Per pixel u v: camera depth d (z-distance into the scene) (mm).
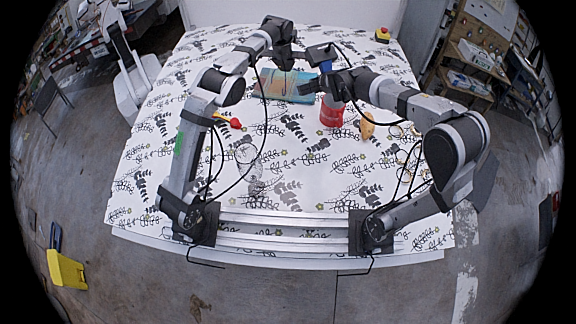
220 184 697
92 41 1574
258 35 504
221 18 1106
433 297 1183
